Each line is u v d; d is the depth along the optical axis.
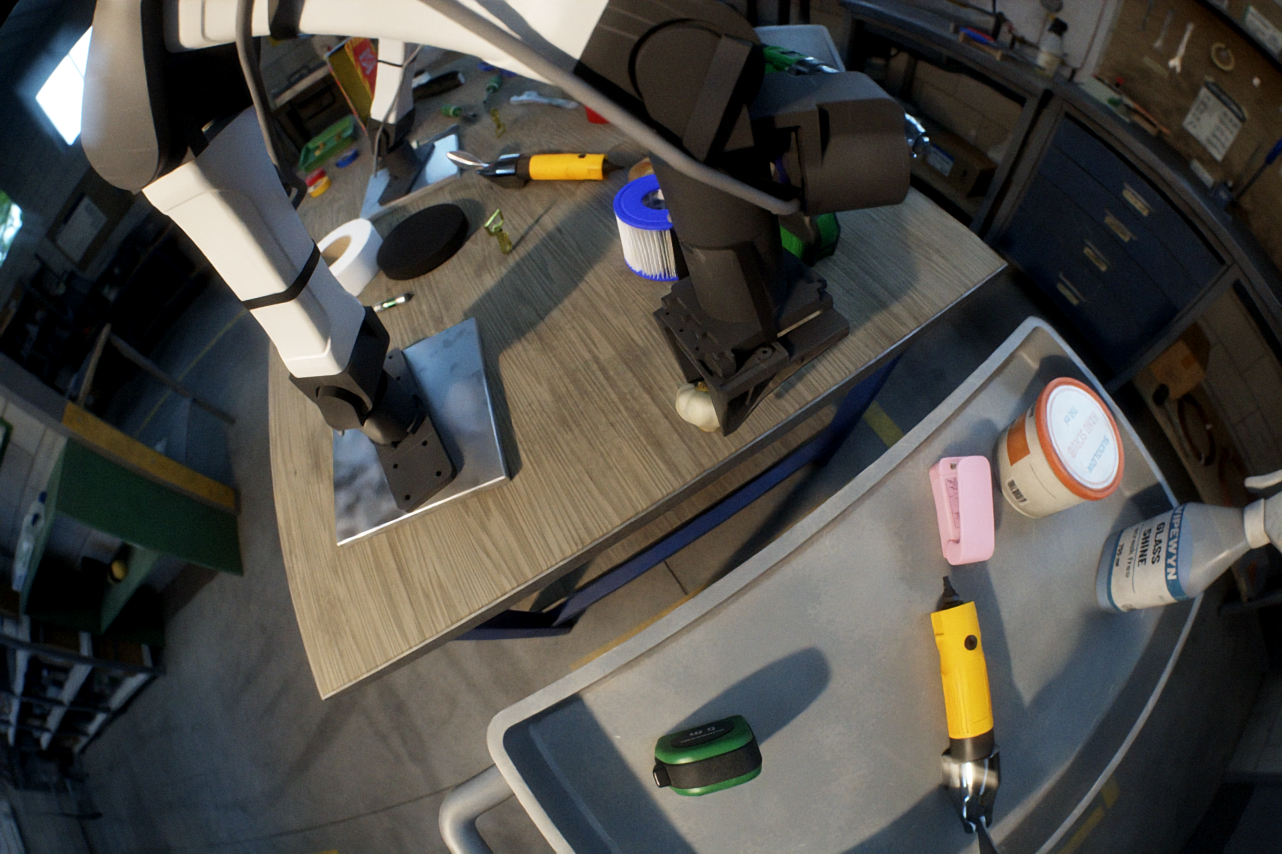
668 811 0.276
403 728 0.983
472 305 0.490
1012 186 1.076
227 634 1.125
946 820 0.231
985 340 1.289
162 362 2.038
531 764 0.277
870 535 0.351
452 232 0.518
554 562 0.357
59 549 0.589
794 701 0.304
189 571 1.257
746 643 0.329
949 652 0.273
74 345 1.630
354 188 0.714
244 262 0.164
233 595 1.193
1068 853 0.514
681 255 0.262
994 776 0.204
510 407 0.423
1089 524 0.314
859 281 0.444
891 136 0.145
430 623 0.343
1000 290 1.375
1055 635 0.280
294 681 1.047
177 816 0.696
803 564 0.349
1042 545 0.318
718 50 0.101
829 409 1.025
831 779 0.271
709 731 0.274
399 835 0.828
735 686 0.316
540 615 0.900
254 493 1.372
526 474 0.392
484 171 0.560
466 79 0.931
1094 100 0.606
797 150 0.164
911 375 1.265
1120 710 0.210
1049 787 0.213
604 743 0.306
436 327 0.483
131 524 0.736
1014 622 0.296
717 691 0.316
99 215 1.244
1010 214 1.164
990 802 0.200
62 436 0.496
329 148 0.826
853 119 0.141
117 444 0.738
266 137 0.115
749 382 0.250
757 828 0.261
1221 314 0.681
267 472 1.404
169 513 0.945
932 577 0.328
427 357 0.447
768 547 0.305
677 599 1.085
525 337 0.457
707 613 0.340
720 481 0.984
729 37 0.097
